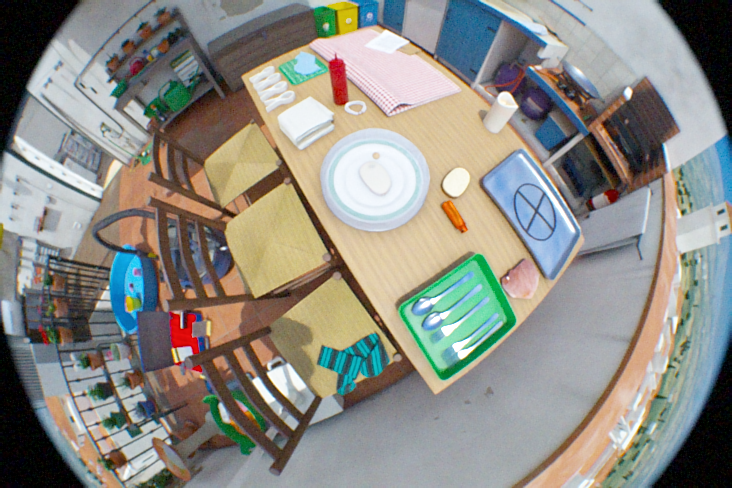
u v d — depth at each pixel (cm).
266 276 82.6
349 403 109.7
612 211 71.0
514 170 60.5
